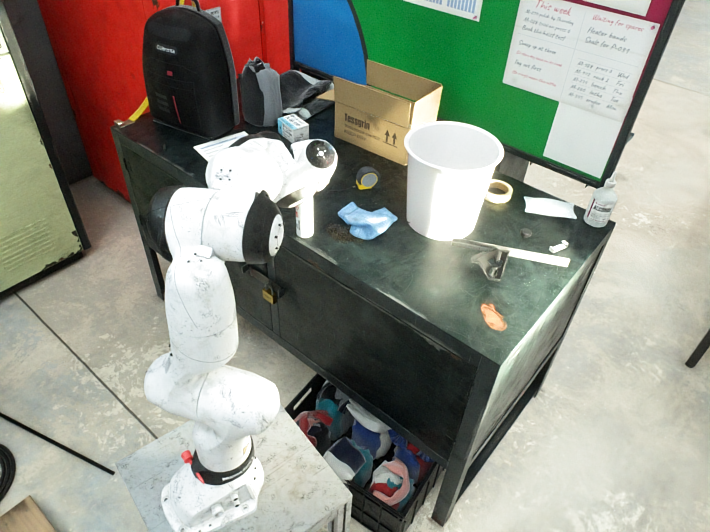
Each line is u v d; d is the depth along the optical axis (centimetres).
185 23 179.6
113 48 239.2
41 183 244.8
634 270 294.8
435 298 143.9
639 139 407.0
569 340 255.4
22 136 229.0
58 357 236.2
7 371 229.6
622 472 206.7
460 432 152.6
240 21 237.7
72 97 295.5
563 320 186.7
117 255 287.0
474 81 194.8
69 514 186.8
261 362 238.8
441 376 145.5
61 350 239.1
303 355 193.3
